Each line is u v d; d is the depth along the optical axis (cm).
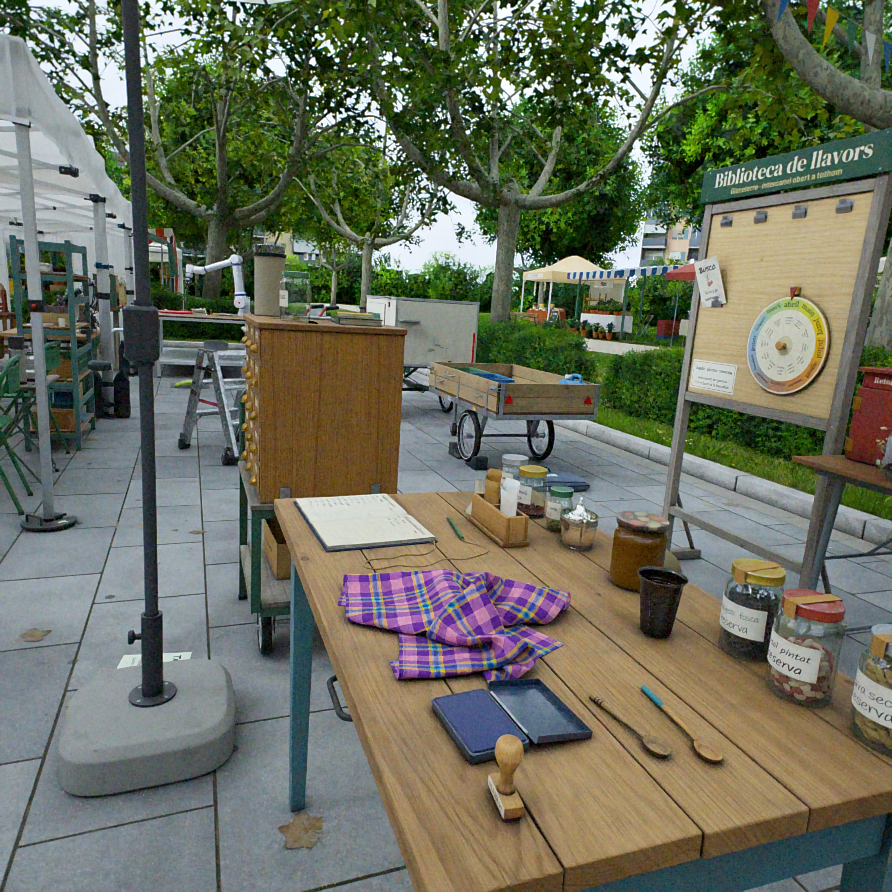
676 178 2828.3
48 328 465.7
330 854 150.5
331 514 140.1
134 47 149.2
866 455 216.9
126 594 267.8
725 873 70.9
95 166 510.2
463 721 73.3
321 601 102.4
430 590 102.9
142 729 169.2
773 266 275.5
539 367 919.8
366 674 83.4
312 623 152.3
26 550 305.2
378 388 213.7
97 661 220.2
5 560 293.5
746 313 288.6
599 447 613.4
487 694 78.9
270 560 244.2
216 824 157.3
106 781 162.4
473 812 62.3
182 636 238.3
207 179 3310.3
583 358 892.8
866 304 239.8
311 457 211.0
